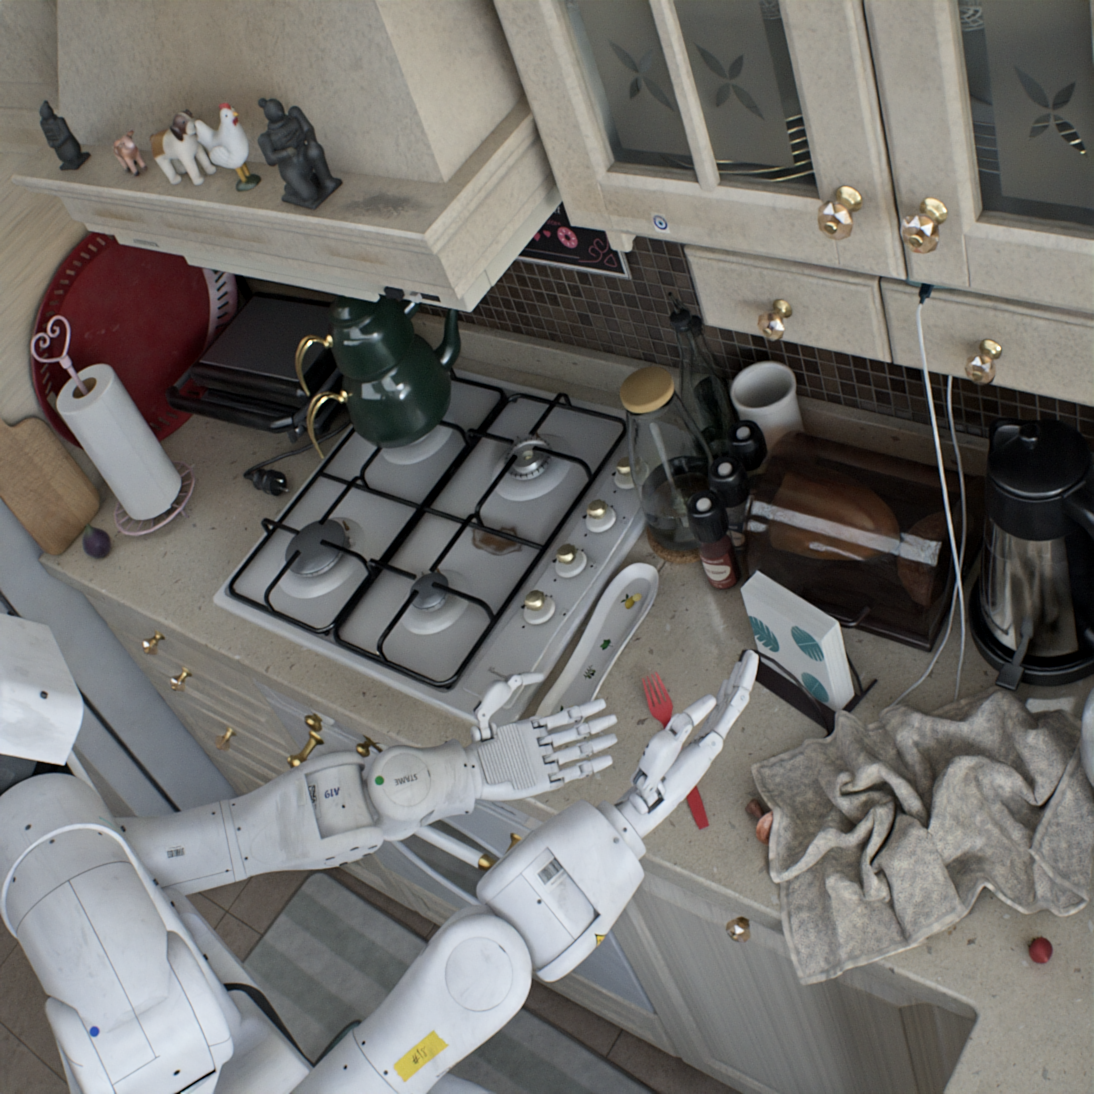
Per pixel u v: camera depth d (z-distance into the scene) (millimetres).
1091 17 822
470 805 1464
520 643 1743
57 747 961
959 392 1614
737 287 1410
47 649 1005
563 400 2026
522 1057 2373
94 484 2302
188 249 1531
